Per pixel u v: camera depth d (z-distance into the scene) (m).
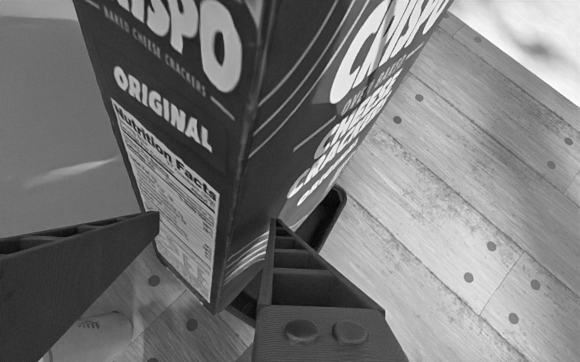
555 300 0.405
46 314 0.063
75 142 0.213
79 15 0.075
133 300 0.370
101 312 0.364
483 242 0.422
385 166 0.448
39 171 0.208
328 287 0.058
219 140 0.067
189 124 0.072
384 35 0.090
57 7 0.147
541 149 0.475
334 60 0.068
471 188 0.446
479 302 0.397
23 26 0.143
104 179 0.265
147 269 0.382
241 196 0.078
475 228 0.428
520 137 0.479
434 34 0.531
